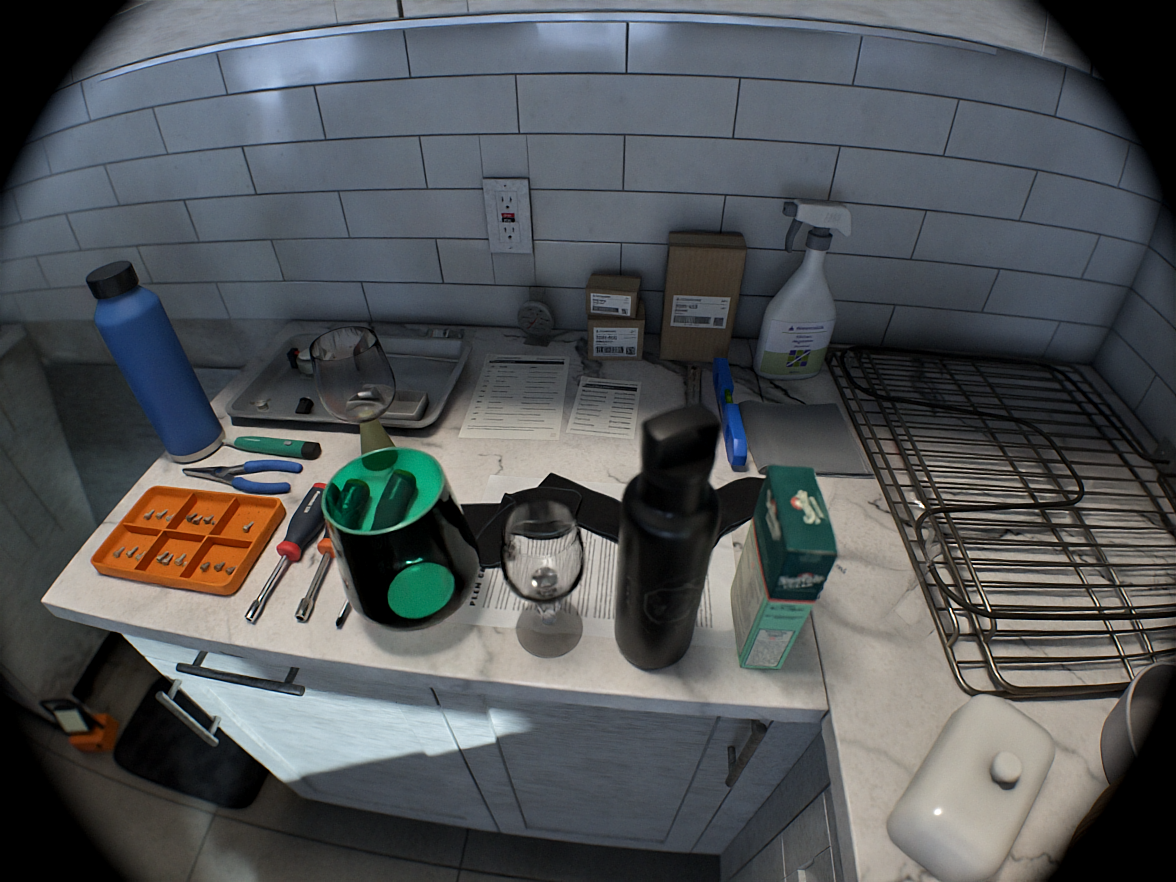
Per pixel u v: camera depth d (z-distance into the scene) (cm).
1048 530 61.4
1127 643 49.1
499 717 68.0
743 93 70.8
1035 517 63.1
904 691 47.7
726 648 51.7
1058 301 83.0
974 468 67.0
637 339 87.3
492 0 41.2
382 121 77.7
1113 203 71.2
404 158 81.1
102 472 126.6
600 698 49.5
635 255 87.6
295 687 59.4
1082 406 79.2
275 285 97.7
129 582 56.9
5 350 105.5
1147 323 75.3
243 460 72.4
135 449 122.3
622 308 84.6
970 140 70.1
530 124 76.4
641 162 78.3
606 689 48.9
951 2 36.9
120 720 130.2
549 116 75.5
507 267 91.2
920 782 38.7
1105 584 52.7
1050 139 67.7
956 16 37.5
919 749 43.7
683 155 77.0
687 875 108.6
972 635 50.6
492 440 75.1
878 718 46.0
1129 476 68.0
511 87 73.4
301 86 75.1
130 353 60.3
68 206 89.5
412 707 67.1
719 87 70.7
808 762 62.4
